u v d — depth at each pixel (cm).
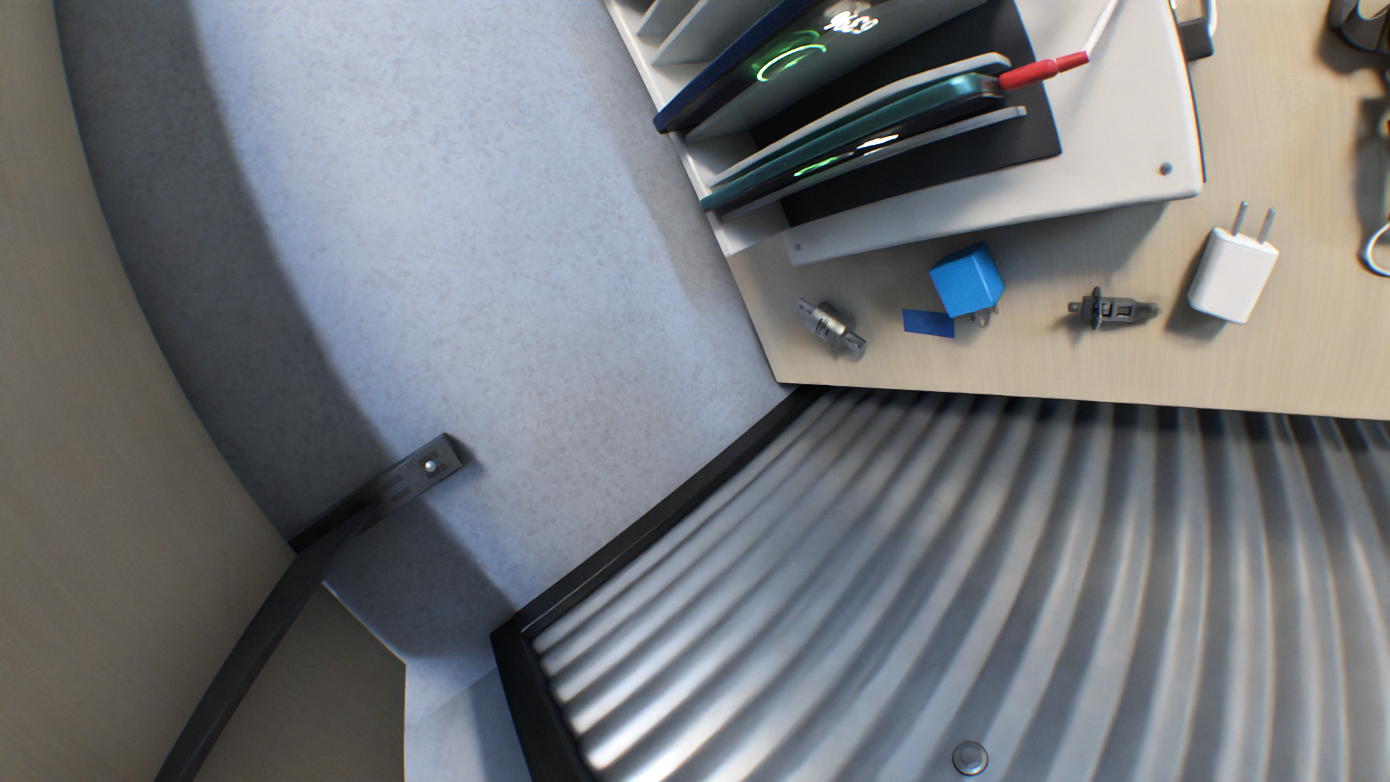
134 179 12.9
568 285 32.9
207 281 17.2
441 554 27.6
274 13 16.3
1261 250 8.4
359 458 24.2
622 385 36.2
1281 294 8.9
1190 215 11.2
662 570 31.7
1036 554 18.5
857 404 42.7
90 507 6.8
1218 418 16.4
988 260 20.1
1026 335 21.2
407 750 22.8
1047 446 24.1
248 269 18.9
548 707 21.0
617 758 18.1
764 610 24.5
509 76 28.0
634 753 18.0
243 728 8.4
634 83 34.6
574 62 31.0
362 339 24.1
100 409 8.7
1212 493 13.9
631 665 23.7
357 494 22.4
